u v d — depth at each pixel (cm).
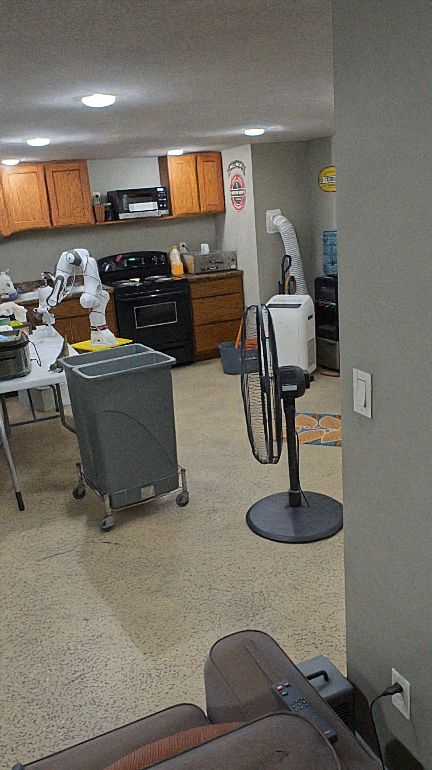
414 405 139.9
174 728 156.0
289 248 613.8
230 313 666.6
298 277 621.4
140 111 318.8
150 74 226.8
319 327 594.8
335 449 422.8
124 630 261.8
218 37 181.6
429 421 136.3
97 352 370.3
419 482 143.3
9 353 370.1
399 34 123.1
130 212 622.0
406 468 146.7
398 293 137.7
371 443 157.7
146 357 354.7
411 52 121.1
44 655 251.1
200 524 341.0
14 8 140.2
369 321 149.1
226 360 613.4
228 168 646.9
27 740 211.5
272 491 371.4
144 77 231.4
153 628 261.5
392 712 172.5
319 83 278.6
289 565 297.2
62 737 211.5
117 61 201.5
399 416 145.5
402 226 132.6
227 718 150.1
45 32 161.3
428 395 135.0
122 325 615.9
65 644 256.4
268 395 278.7
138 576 298.6
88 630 263.6
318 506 339.5
